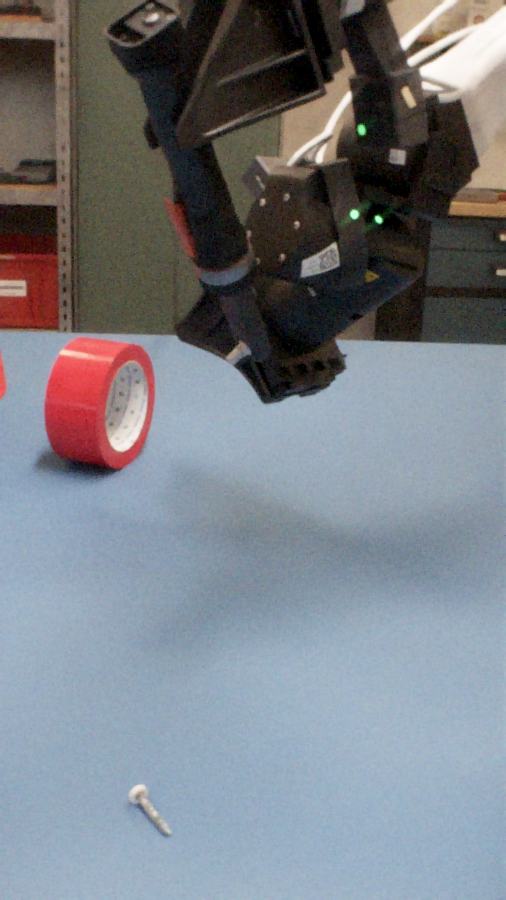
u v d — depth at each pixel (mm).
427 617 690
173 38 492
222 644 646
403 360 1312
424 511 858
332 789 518
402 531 819
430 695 602
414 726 572
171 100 516
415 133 598
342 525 824
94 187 2986
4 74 3318
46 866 458
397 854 475
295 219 635
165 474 910
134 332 3146
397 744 556
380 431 1046
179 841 478
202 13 552
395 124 590
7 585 704
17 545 763
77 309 3105
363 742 556
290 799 510
